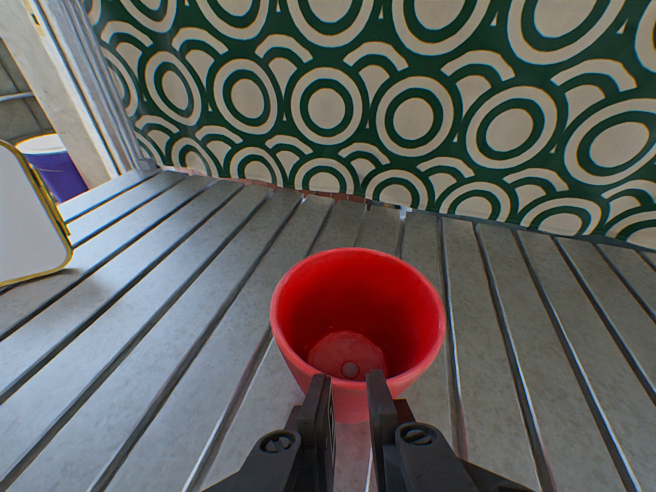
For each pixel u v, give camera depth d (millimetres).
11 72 1869
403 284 204
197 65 390
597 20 279
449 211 441
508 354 268
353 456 188
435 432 71
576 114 329
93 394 210
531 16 287
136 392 212
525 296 312
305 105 394
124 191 449
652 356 261
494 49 308
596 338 273
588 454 197
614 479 186
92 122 1146
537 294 316
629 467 192
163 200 429
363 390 131
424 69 338
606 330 282
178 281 302
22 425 192
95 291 285
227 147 465
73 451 182
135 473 175
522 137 358
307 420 78
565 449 198
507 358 264
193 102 424
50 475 172
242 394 226
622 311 303
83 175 1486
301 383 159
